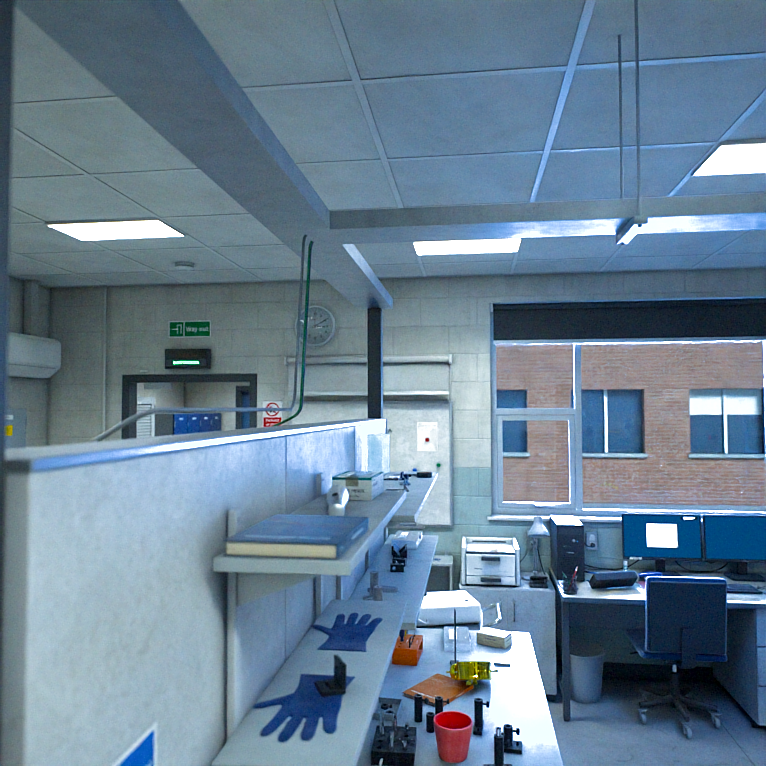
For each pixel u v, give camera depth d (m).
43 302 5.068
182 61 0.831
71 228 3.451
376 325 2.847
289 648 1.320
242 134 1.052
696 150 2.449
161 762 0.776
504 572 4.199
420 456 4.711
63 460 0.590
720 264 4.391
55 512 0.582
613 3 1.559
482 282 4.717
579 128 2.254
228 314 4.954
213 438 0.935
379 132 2.283
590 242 3.801
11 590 0.548
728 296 4.497
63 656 0.592
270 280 4.898
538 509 4.697
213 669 0.933
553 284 4.652
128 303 5.061
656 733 3.726
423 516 4.693
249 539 0.900
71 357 5.106
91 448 0.685
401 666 2.403
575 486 4.693
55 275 4.685
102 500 0.656
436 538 2.745
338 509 1.190
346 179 2.749
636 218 1.496
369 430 2.373
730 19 1.624
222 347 4.951
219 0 1.544
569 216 1.535
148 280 4.890
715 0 1.548
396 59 1.806
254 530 0.967
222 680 0.966
